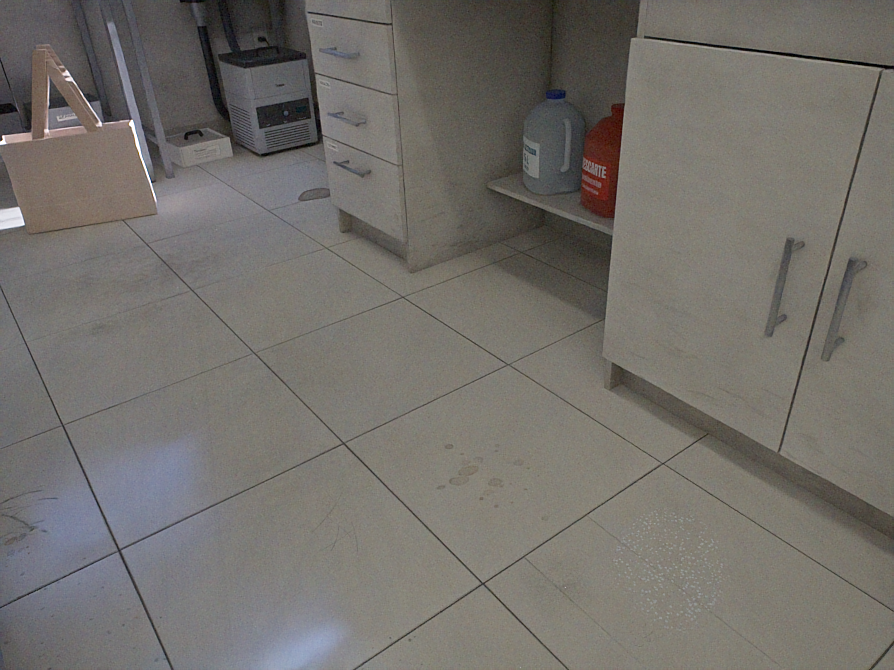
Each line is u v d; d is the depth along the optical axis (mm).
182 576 1174
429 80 1886
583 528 1227
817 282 1069
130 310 1992
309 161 3135
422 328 1840
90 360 1770
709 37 1094
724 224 1165
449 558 1183
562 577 1139
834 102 961
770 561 1149
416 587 1135
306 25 3265
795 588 1103
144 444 1475
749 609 1074
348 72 1976
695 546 1182
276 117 3168
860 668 985
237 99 3182
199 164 3163
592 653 1022
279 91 3131
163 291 2086
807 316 1101
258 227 2487
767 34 1020
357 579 1153
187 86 3420
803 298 1096
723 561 1153
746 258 1153
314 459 1414
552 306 1910
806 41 980
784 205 1069
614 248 1384
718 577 1126
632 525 1228
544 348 1730
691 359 1321
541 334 1787
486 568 1161
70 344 1842
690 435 1427
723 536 1198
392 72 1811
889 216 954
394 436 1464
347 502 1306
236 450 1446
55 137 2509
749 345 1206
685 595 1100
